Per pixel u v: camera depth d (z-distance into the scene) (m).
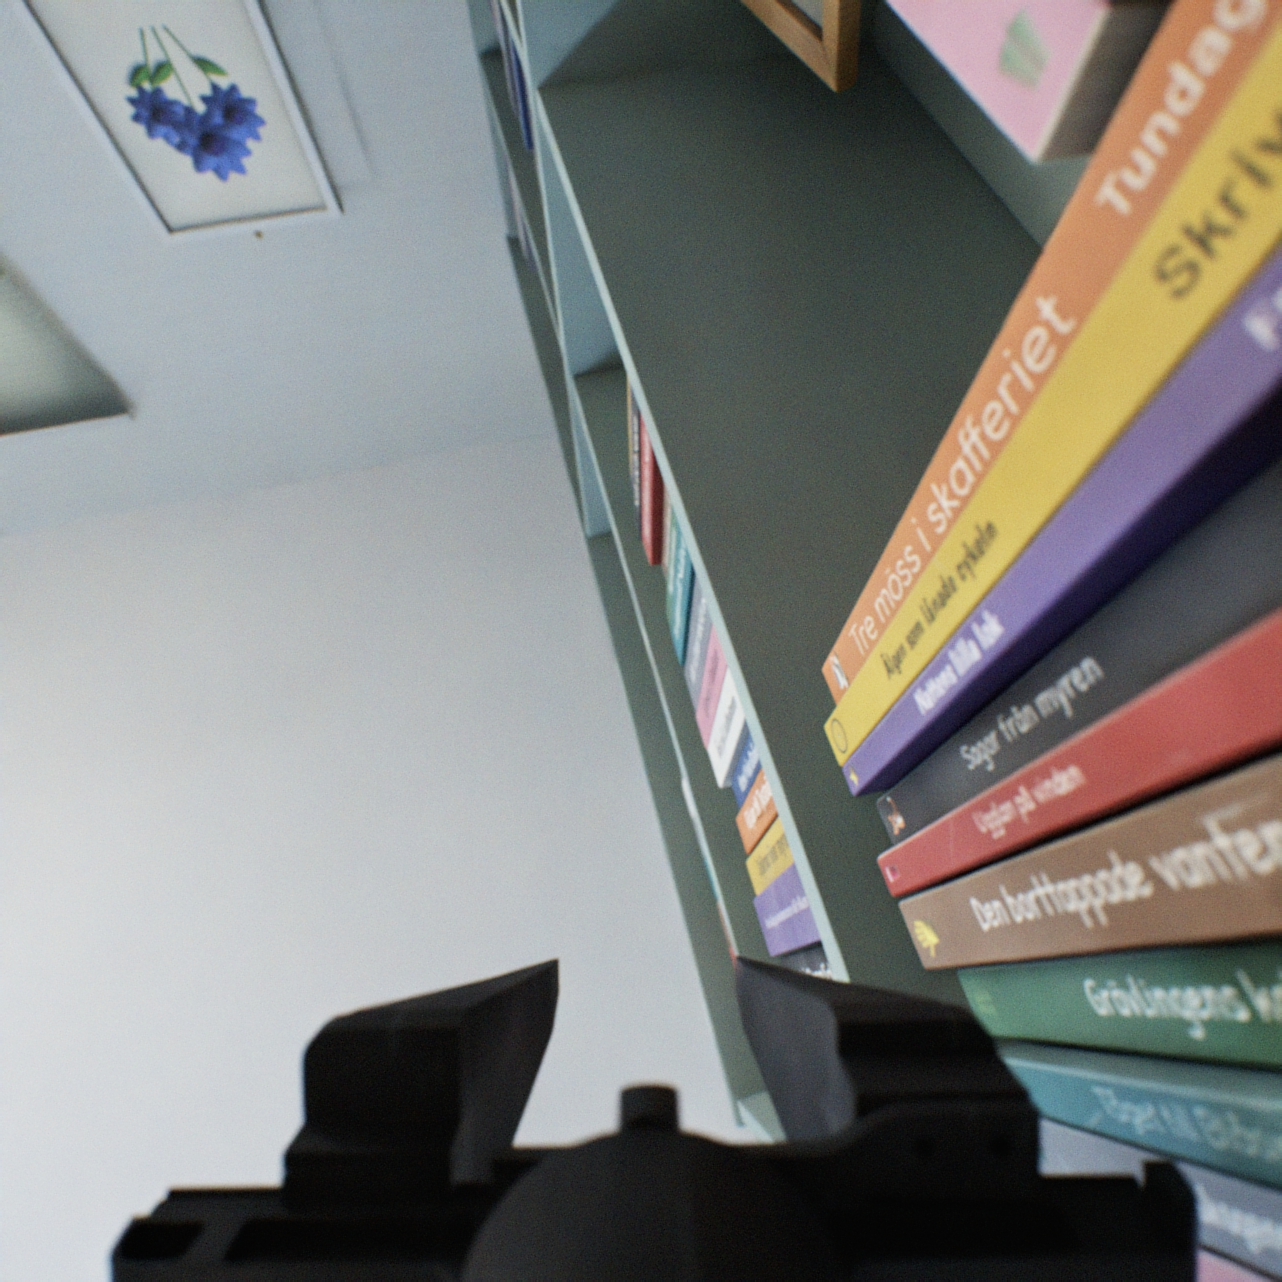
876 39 0.574
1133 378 0.100
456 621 1.721
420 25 1.147
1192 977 0.125
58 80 1.099
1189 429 0.091
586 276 0.708
